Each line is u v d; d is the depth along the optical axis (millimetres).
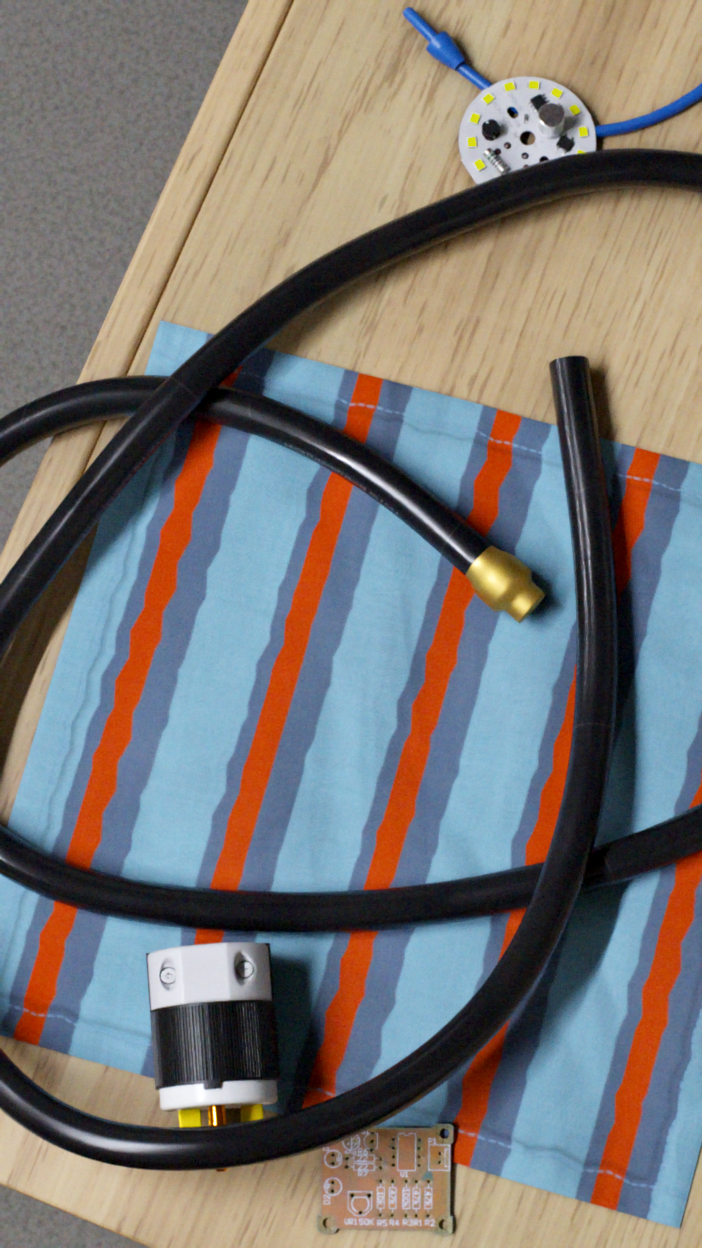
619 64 900
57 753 857
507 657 859
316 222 892
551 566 865
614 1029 833
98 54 1821
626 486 869
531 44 903
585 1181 824
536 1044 833
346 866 847
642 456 871
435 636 861
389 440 874
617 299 883
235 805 852
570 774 833
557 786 850
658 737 852
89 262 1790
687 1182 823
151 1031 816
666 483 869
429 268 887
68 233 1794
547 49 902
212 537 870
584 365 867
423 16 906
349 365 881
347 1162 826
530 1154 827
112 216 1796
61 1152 832
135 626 865
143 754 856
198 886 847
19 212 1799
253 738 856
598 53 901
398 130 898
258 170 897
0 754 859
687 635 859
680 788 848
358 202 893
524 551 866
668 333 880
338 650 861
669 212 889
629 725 853
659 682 856
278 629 863
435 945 841
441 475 871
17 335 1781
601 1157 826
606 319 882
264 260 890
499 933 841
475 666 859
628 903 841
